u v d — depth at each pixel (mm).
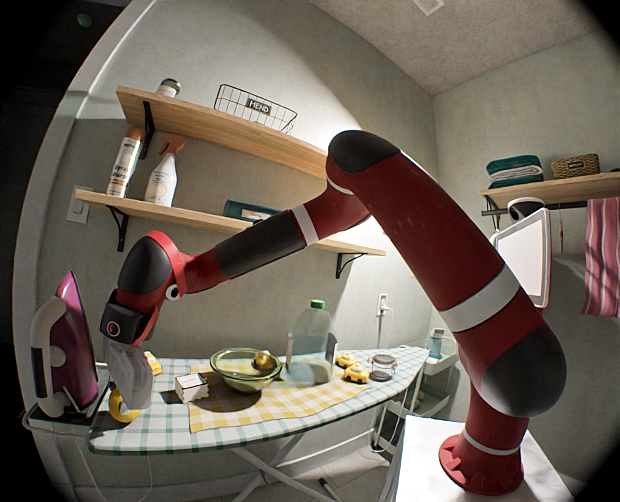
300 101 948
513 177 929
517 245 346
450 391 1234
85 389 252
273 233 425
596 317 612
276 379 575
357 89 1165
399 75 1451
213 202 747
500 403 172
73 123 433
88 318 489
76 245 479
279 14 871
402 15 984
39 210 388
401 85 1449
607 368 494
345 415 442
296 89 935
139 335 271
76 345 258
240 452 432
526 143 1027
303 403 469
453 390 1218
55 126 393
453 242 208
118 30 453
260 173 846
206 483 611
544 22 621
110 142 529
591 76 579
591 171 570
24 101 868
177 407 348
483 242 204
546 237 240
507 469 223
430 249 221
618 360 458
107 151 527
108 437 200
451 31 996
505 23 770
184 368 517
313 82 990
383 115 1284
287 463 845
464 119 1439
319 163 849
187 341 677
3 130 790
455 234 210
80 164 475
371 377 646
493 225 1224
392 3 911
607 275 482
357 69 1179
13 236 964
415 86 1579
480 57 1117
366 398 514
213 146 740
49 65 951
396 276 1287
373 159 268
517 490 187
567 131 784
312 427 391
